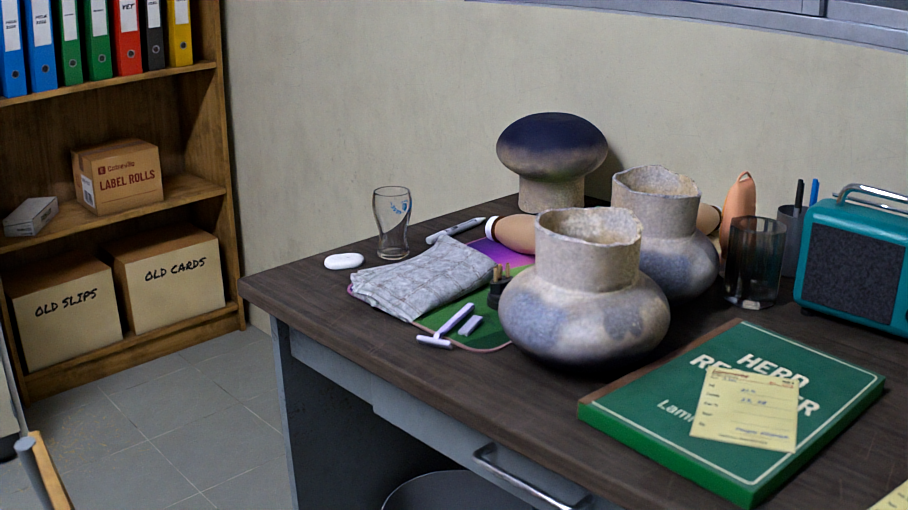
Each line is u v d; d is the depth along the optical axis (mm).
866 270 958
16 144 2238
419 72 1815
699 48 1304
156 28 2210
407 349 975
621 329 852
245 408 2237
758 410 791
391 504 1435
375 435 1418
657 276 1004
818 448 750
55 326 2212
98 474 1909
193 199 2434
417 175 1912
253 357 2520
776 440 739
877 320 962
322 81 2090
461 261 1134
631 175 1100
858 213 973
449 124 1789
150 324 2452
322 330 1032
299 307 1085
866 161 1142
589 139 1375
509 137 1403
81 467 1931
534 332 871
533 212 1444
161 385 2342
